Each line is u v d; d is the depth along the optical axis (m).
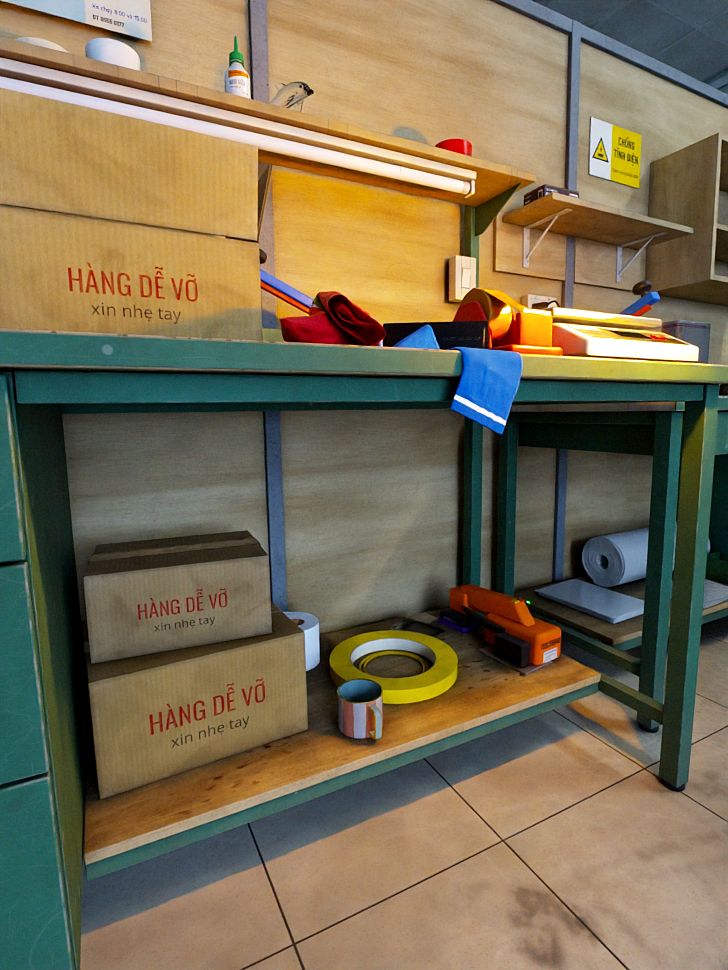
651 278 1.900
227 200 0.632
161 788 0.839
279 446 1.335
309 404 1.294
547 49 1.603
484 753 1.178
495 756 1.167
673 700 1.034
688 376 0.869
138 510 1.212
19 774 0.489
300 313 1.337
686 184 1.762
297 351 0.554
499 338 0.889
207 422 1.261
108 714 0.805
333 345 0.574
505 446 1.612
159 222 0.603
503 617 1.304
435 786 1.076
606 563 1.798
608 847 0.916
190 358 0.506
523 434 1.598
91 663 0.845
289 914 0.802
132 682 0.818
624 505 2.014
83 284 0.573
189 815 0.781
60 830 0.528
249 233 0.654
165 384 0.522
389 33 1.361
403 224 1.443
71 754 0.699
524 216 1.528
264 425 1.319
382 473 1.501
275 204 1.277
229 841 0.943
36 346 0.447
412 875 0.868
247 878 0.866
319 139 1.066
